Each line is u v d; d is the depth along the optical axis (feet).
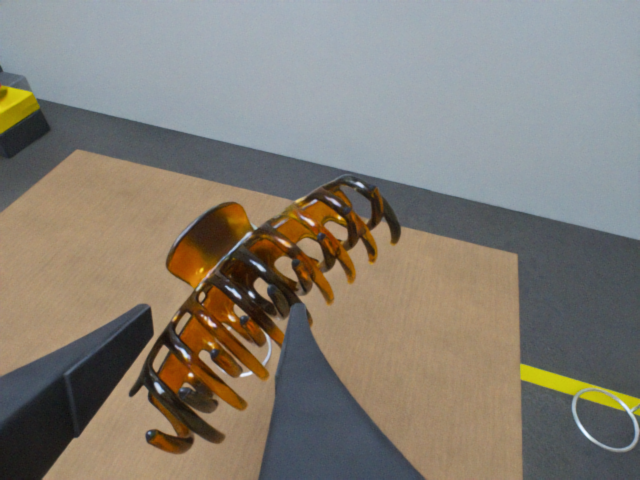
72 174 1.581
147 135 1.795
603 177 1.357
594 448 0.991
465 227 1.483
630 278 1.351
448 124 1.403
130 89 1.745
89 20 1.573
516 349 1.147
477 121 1.364
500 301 1.254
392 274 1.310
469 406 1.036
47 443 0.311
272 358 1.105
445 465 0.943
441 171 1.538
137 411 0.999
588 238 1.468
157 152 1.716
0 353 1.085
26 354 1.086
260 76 1.506
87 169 1.604
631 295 1.305
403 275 1.309
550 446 0.991
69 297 1.210
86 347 0.374
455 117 1.379
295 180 1.625
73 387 0.339
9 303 1.188
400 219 1.499
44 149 1.704
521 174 1.444
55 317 1.163
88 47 1.663
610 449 0.981
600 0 1.044
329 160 1.669
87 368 0.359
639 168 1.299
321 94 1.478
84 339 0.392
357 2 1.231
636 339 1.198
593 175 1.363
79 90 1.843
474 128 1.384
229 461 0.933
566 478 0.945
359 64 1.359
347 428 0.256
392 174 1.618
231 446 0.954
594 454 0.982
